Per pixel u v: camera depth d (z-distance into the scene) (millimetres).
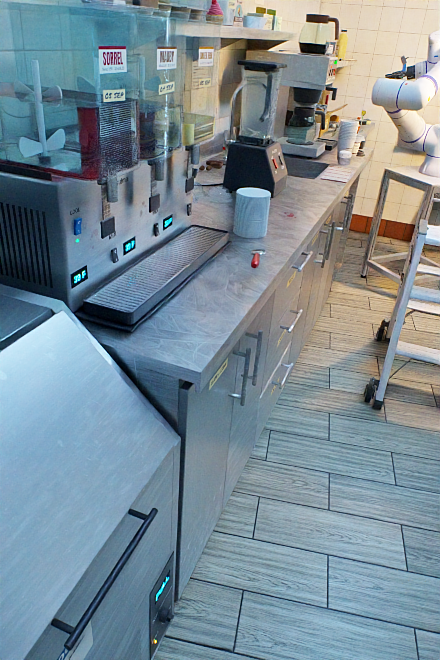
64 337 904
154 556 1051
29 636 643
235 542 1670
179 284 1220
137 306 1053
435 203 4125
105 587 723
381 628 1459
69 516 755
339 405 2333
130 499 843
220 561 1606
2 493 702
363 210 4361
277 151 1956
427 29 3624
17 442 752
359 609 1503
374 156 4134
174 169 1329
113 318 1040
